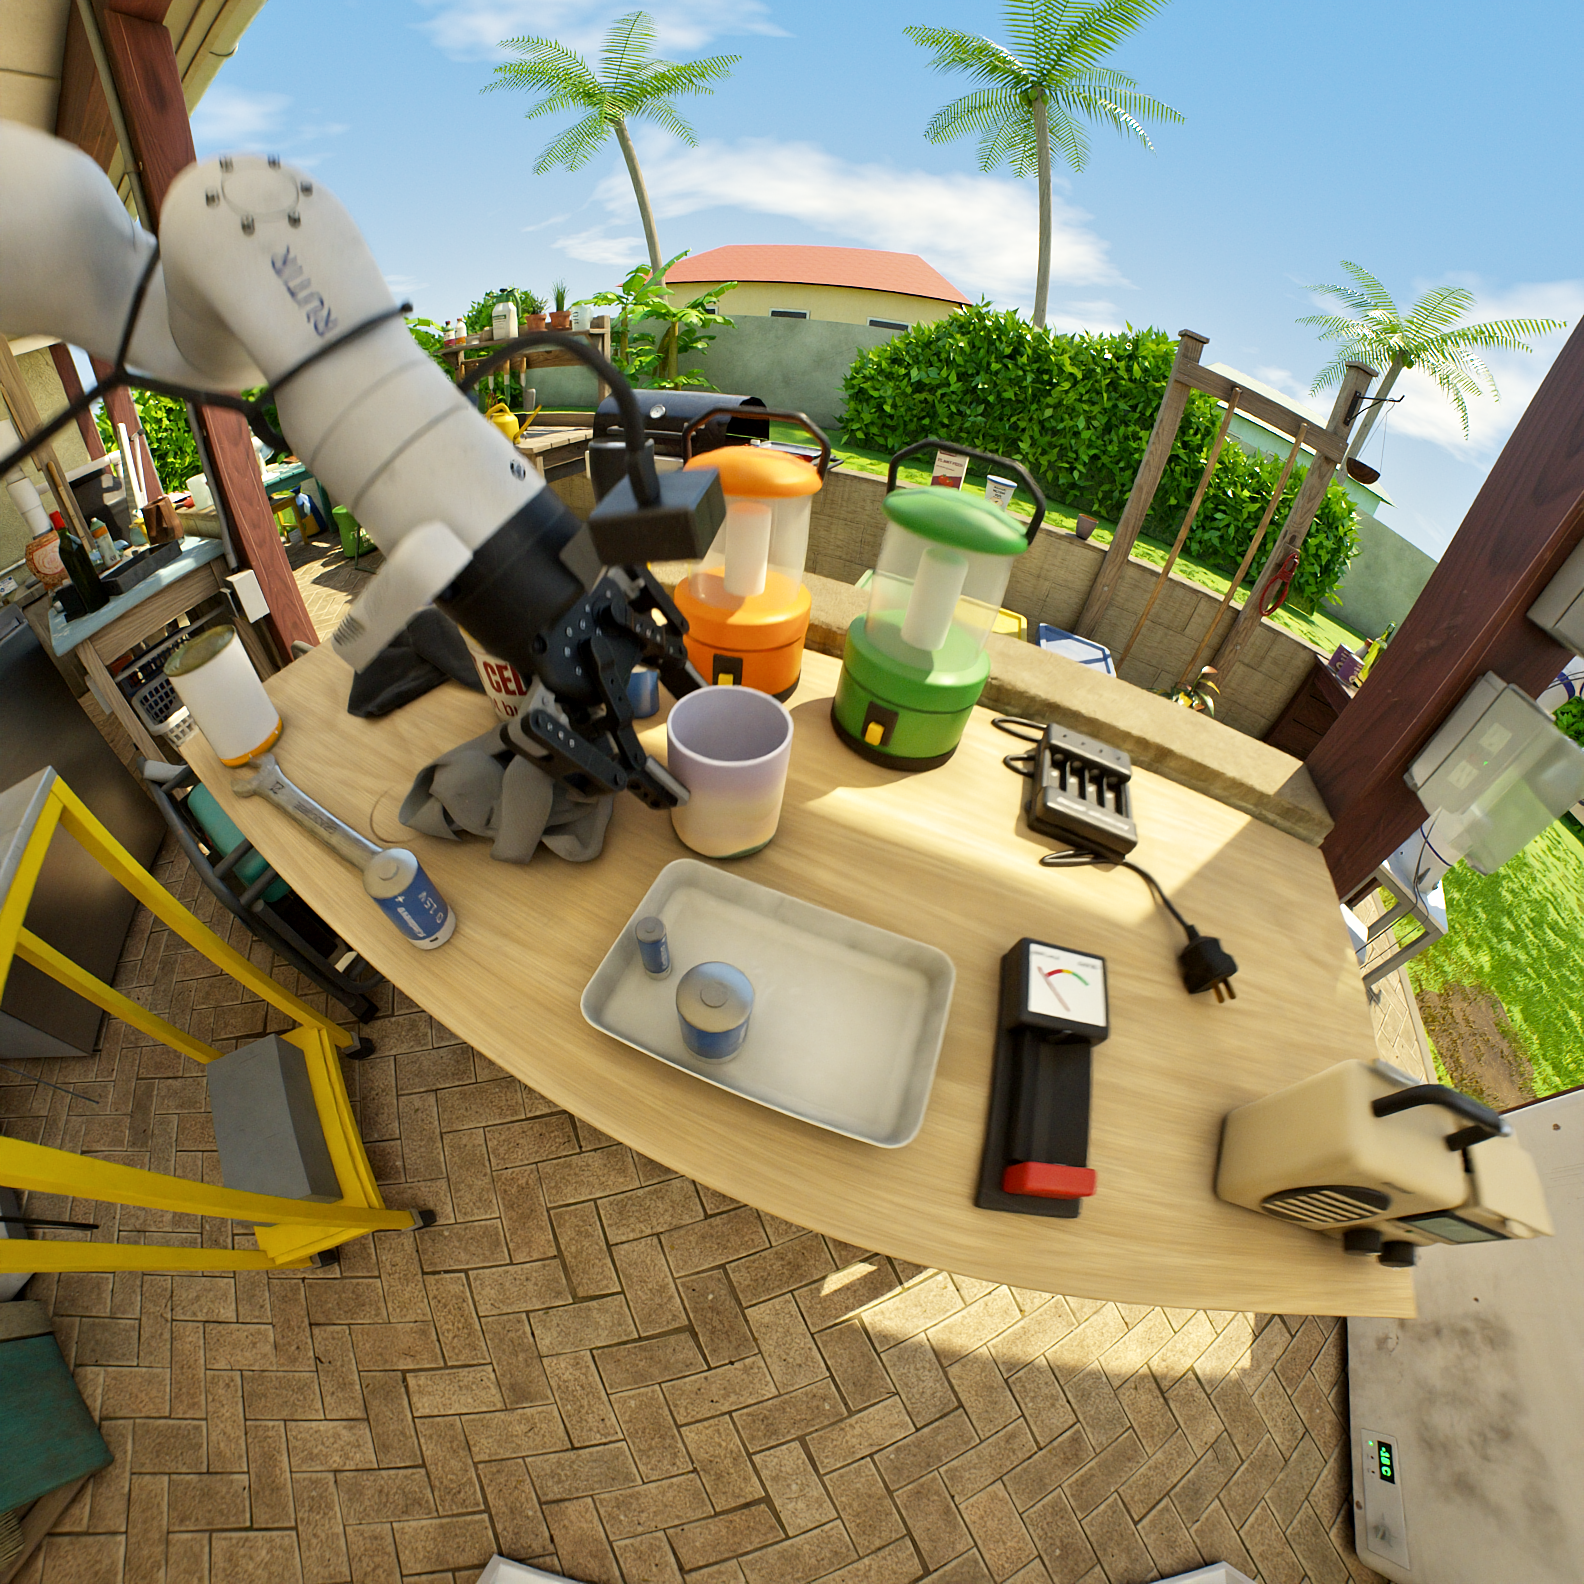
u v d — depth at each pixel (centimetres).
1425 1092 9.2
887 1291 70.3
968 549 27.8
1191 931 28.5
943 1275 72.2
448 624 44.5
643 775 26.0
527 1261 69.3
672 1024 25.0
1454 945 119.3
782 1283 71.6
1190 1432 35.8
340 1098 69.2
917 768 39.9
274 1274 50.9
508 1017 24.3
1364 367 70.5
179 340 8.9
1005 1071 23.3
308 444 13.2
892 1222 18.6
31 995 50.2
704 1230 78.5
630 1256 73.2
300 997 98.0
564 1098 21.8
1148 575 163.3
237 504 91.3
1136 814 39.1
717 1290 69.9
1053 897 32.6
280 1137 53.1
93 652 71.9
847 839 35.1
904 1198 19.4
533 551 18.8
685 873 29.9
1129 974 28.3
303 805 31.3
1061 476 569.1
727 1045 21.4
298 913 74.5
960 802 38.5
